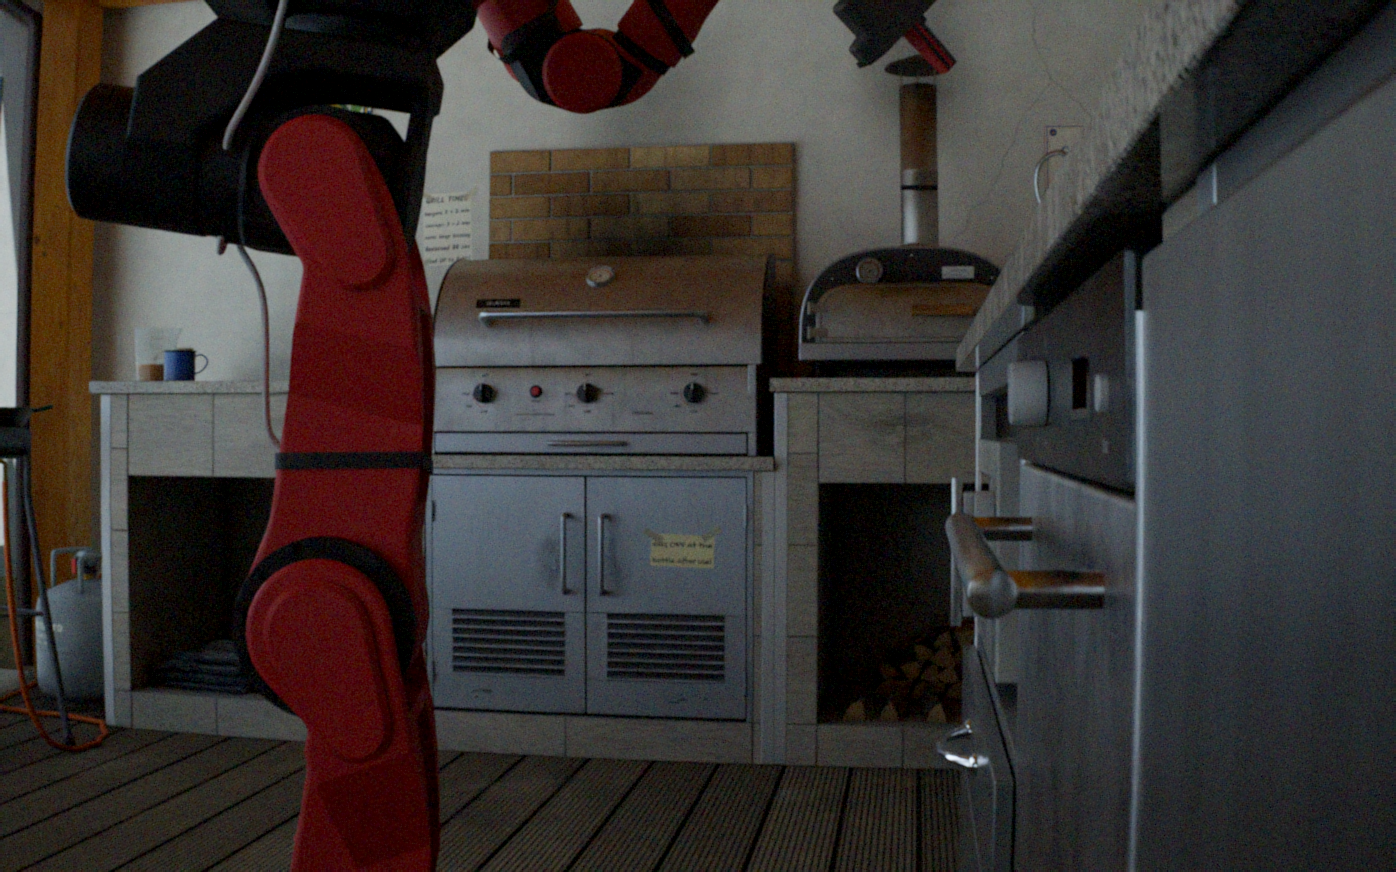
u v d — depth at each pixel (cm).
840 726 334.9
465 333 359.5
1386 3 26.3
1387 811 20.0
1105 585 62.3
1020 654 111.1
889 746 333.0
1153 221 56.8
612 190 411.4
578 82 139.1
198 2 436.5
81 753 334.2
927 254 344.3
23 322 425.4
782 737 336.8
